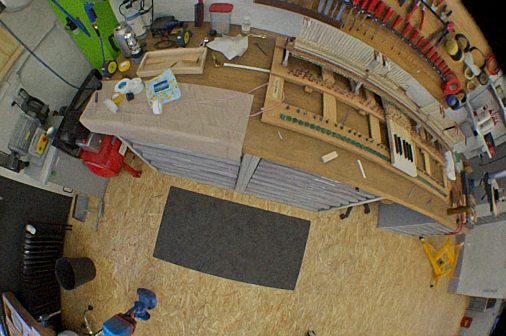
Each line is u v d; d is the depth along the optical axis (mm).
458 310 1067
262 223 1471
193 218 1474
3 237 640
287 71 666
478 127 288
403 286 1333
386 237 1449
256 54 725
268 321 1322
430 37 268
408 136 603
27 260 806
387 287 1345
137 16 605
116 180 1529
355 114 676
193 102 661
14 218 769
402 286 1334
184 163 1144
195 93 673
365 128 664
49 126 838
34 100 601
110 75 685
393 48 501
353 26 528
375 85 610
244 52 726
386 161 611
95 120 654
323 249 1437
